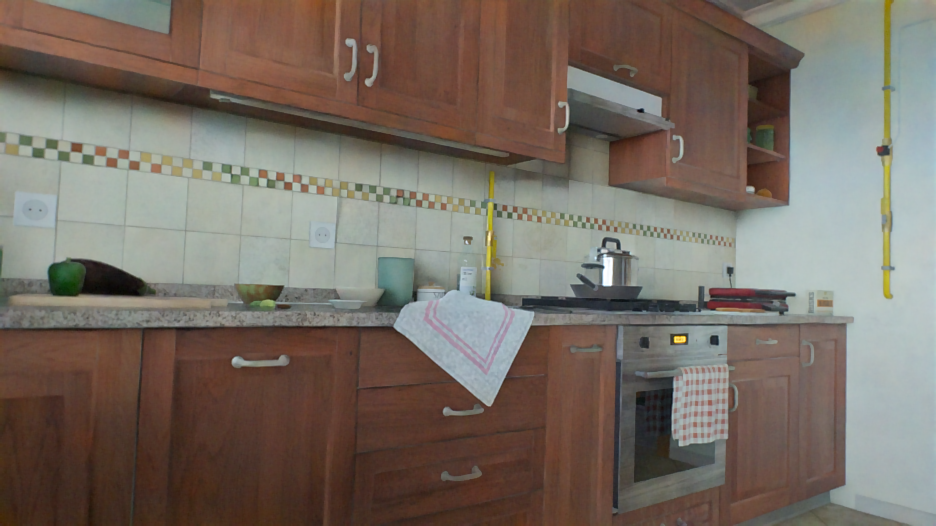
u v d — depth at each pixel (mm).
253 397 1283
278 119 1884
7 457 1038
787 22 3281
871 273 2895
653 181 2678
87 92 1603
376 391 1452
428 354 1497
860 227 2944
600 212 2775
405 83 1807
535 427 1751
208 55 1477
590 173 2740
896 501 2764
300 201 1941
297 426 1338
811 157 3143
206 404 1227
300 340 1344
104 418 1121
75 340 1097
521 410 1720
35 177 1534
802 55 3185
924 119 2759
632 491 1965
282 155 1909
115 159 1638
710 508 2268
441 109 1878
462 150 2214
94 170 1609
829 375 2848
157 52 1411
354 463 1421
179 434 1202
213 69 1483
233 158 1820
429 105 1852
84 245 1593
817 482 2758
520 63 2075
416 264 2192
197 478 1215
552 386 1793
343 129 1977
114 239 1633
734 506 2355
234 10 1523
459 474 1592
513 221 2469
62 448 1084
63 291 1211
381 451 1457
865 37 2972
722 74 2807
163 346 1182
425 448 1530
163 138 1708
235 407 1261
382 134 2024
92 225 1604
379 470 1454
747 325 2430
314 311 1357
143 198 1676
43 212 1534
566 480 1826
